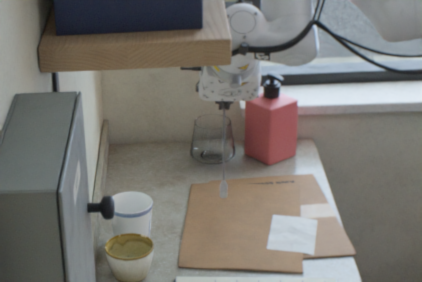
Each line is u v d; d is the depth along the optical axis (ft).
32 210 2.318
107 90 6.514
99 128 6.257
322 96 6.448
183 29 3.415
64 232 2.342
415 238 6.809
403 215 6.731
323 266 5.016
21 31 3.068
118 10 3.405
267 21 4.508
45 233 2.346
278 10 4.454
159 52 3.344
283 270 4.987
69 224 2.434
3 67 2.721
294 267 5.001
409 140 6.451
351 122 6.433
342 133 6.479
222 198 5.724
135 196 5.369
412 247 6.848
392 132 6.436
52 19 3.662
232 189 5.816
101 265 5.209
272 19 4.472
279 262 5.050
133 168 6.239
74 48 3.371
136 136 6.658
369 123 6.423
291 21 4.409
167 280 5.022
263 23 4.438
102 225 5.602
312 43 4.399
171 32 3.403
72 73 4.627
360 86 6.548
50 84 3.772
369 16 4.490
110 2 3.393
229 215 5.535
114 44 3.350
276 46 4.354
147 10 3.394
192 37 3.335
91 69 3.403
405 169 6.558
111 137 6.683
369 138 6.476
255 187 5.814
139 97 6.513
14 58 2.917
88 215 2.979
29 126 2.652
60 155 2.466
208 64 3.346
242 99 5.124
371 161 6.556
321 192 5.711
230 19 4.447
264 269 5.007
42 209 2.314
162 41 3.329
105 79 6.476
